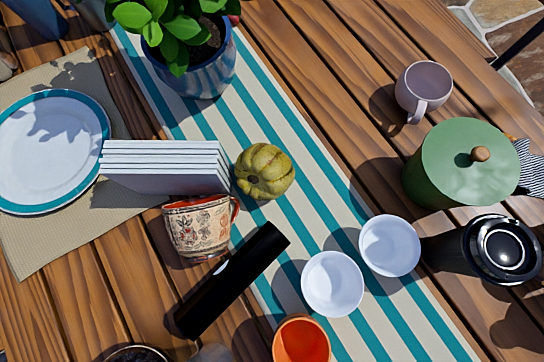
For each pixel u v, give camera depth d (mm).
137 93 556
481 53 905
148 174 373
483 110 520
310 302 382
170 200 491
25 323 442
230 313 436
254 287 444
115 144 378
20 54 594
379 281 440
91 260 466
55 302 449
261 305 436
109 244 473
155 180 401
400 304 429
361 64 557
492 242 323
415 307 427
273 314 432
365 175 491
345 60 561
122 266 462
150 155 377
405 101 484
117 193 495
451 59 553
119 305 445
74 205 492
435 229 461
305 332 418
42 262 465
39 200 481
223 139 520
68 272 462
